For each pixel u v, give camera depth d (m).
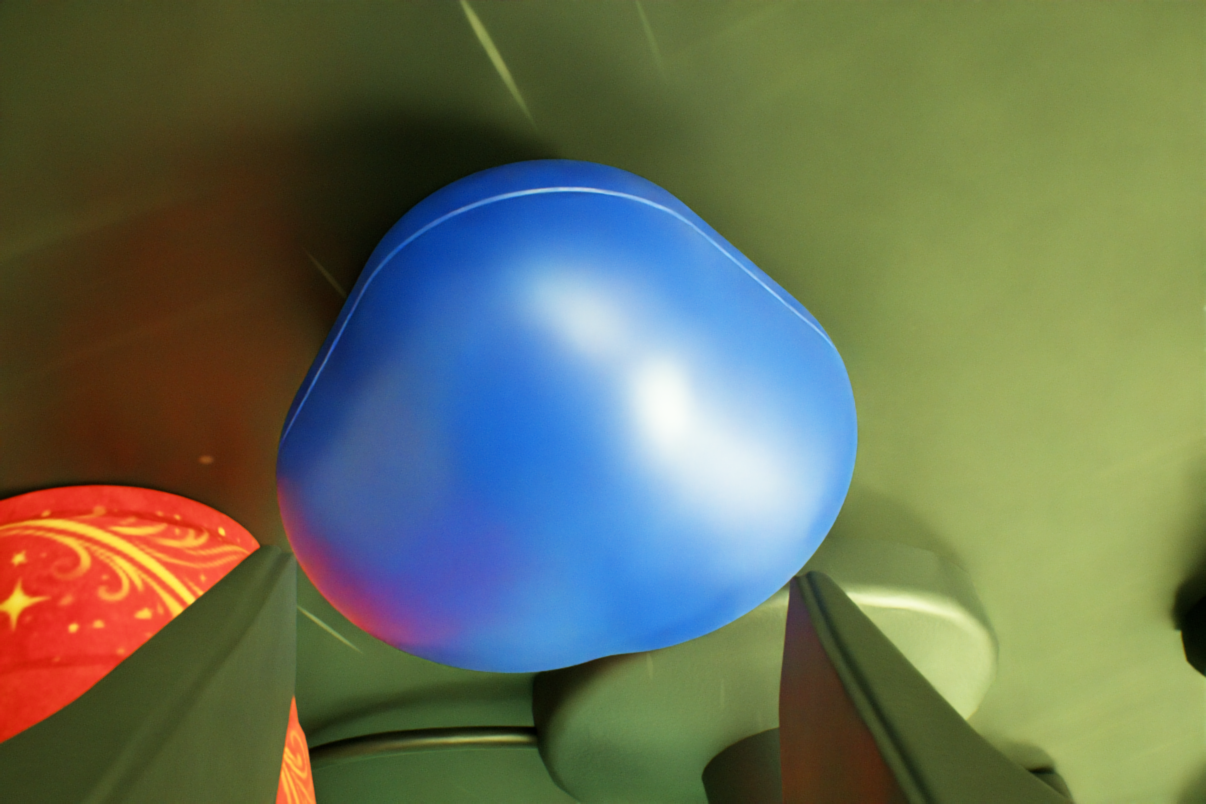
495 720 0.272
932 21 0.159
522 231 0.138
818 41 0.158
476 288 0.137
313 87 0.150
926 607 0.243
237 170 0.157
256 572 0.100
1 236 0.158
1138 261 0.199
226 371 0.182
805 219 0.180
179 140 0.152
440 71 0.151
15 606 0.178
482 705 0.266
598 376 0.137
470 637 0.156
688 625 0.161
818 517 0.161
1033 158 0.179
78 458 0.189
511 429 0.138
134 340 0.174
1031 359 0.212
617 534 0.145
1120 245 0.195
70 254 0.162
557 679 0.251
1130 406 0.227
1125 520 0.257
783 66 0.160
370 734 0.260
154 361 0.178
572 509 0.142
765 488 0.152
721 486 0.148
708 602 0.158
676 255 0.142
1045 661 0.298
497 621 0.153
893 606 0.239
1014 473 0.237
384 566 0.151
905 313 0.198
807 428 0.155
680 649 0.236
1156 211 0.191
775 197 0.176
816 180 0.175
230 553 0.198
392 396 0.142
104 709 0.078
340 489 0.151
